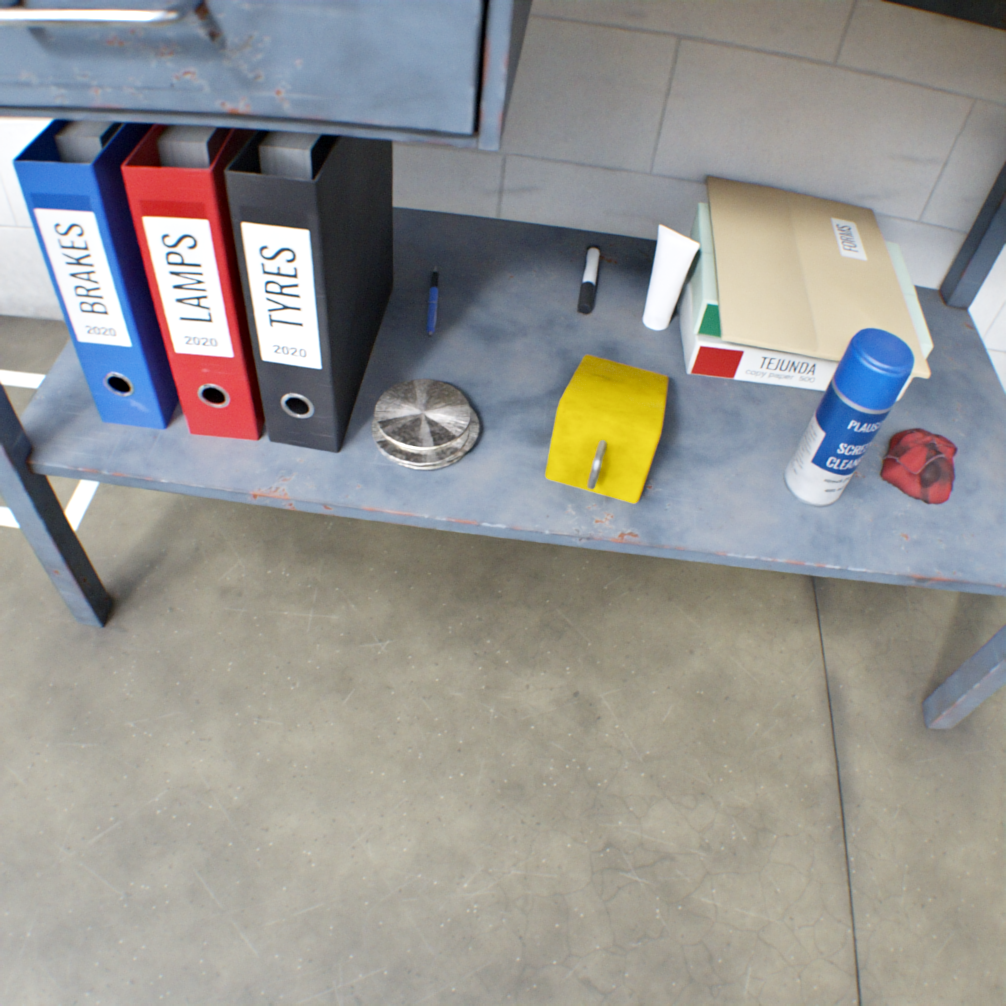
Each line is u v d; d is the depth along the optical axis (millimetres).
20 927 793
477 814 939
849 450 797
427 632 1091
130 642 1036
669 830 943
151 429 857
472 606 1122
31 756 920
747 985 829
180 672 1017
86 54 457
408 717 1011
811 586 1189
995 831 957
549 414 920
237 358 770
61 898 820
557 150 1106
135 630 1048
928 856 934
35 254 1312
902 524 861
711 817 956
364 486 833
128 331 753
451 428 868
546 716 1028
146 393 817
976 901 897
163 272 695
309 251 666
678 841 935
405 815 930
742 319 882
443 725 1008
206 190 630
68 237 672
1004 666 907
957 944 863
